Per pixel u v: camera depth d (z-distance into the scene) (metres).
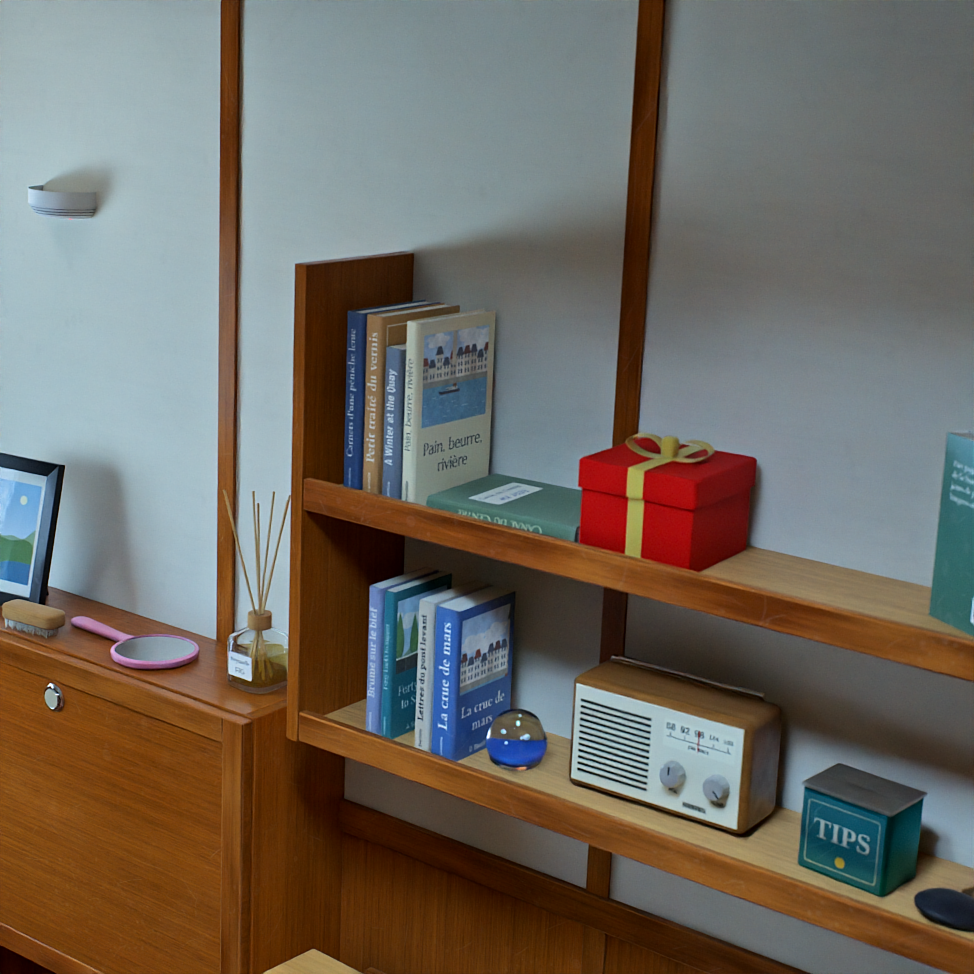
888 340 1.816
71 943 2.471
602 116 1.974
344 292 2.070
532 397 2.091
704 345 1.943
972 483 1.669
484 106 2.066
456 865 2.265
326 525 2.116
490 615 2.059
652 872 2.098
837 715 1.919
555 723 2.148
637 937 2.113
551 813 1.928
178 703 2.256
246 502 2.400
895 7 1.756
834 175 1.822
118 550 2.570
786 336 1.883
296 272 2.021
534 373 2.084
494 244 2.089
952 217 1.755
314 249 2.256
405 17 2.113
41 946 2.508
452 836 2.276
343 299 2.071
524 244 2.063
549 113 2.014
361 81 2.168
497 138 2.062
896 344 1.811
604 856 2.130
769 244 1.878
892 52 1.765
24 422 2.649
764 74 1.850
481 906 2.266
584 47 1.973
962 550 1.687
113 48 2.412
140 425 2.500
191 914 2.311
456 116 2.092
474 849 2.248
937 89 1.744
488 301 2.107
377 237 2.192
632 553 1.854
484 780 1.977
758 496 1.934
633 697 1.933
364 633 2.209
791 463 1.903
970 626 1.684
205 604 2.480
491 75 2.053
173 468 2.475
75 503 2.610
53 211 2.466
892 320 1.809
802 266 1.859
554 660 2.134
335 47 2.183
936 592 1.725
